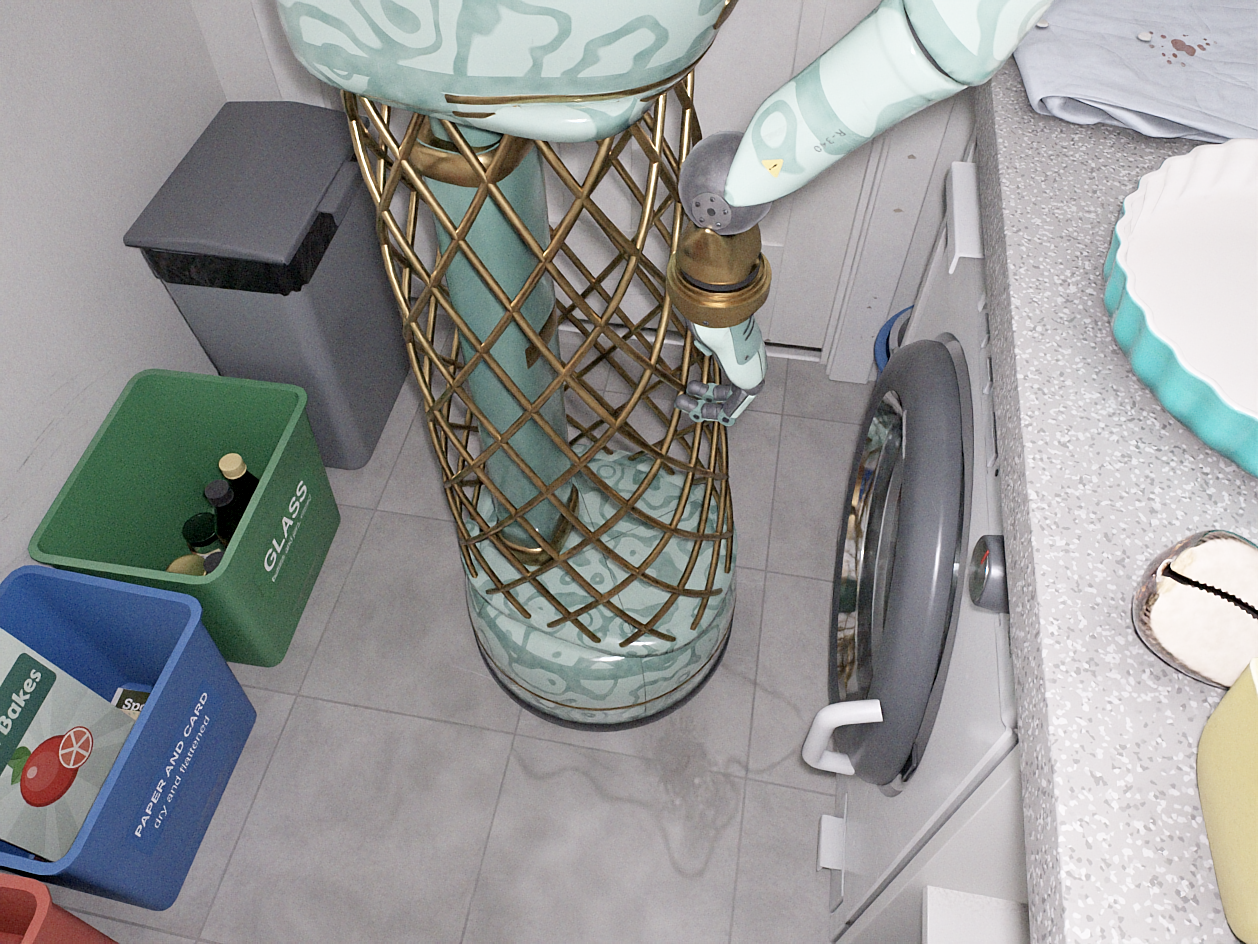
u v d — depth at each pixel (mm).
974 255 803
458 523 1161
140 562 1397
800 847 1234
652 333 1803
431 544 1526
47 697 1185
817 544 1512
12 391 1145
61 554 1232
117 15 1229
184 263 1244
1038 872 387
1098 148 640
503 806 1272
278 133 1339
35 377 1180
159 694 1062
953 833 673
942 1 382
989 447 691
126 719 1305
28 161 1117
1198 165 574
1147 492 469
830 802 1268
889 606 796
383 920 1190
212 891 1214
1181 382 469
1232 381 500
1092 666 414
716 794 1276
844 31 1286
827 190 1490
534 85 632
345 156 1326
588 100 646
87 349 1268
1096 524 459
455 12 583
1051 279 563
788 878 1212
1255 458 454
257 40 1407
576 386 846
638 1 570
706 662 1297
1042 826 390
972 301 856
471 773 1300
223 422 1419
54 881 1149
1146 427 494
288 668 1400
